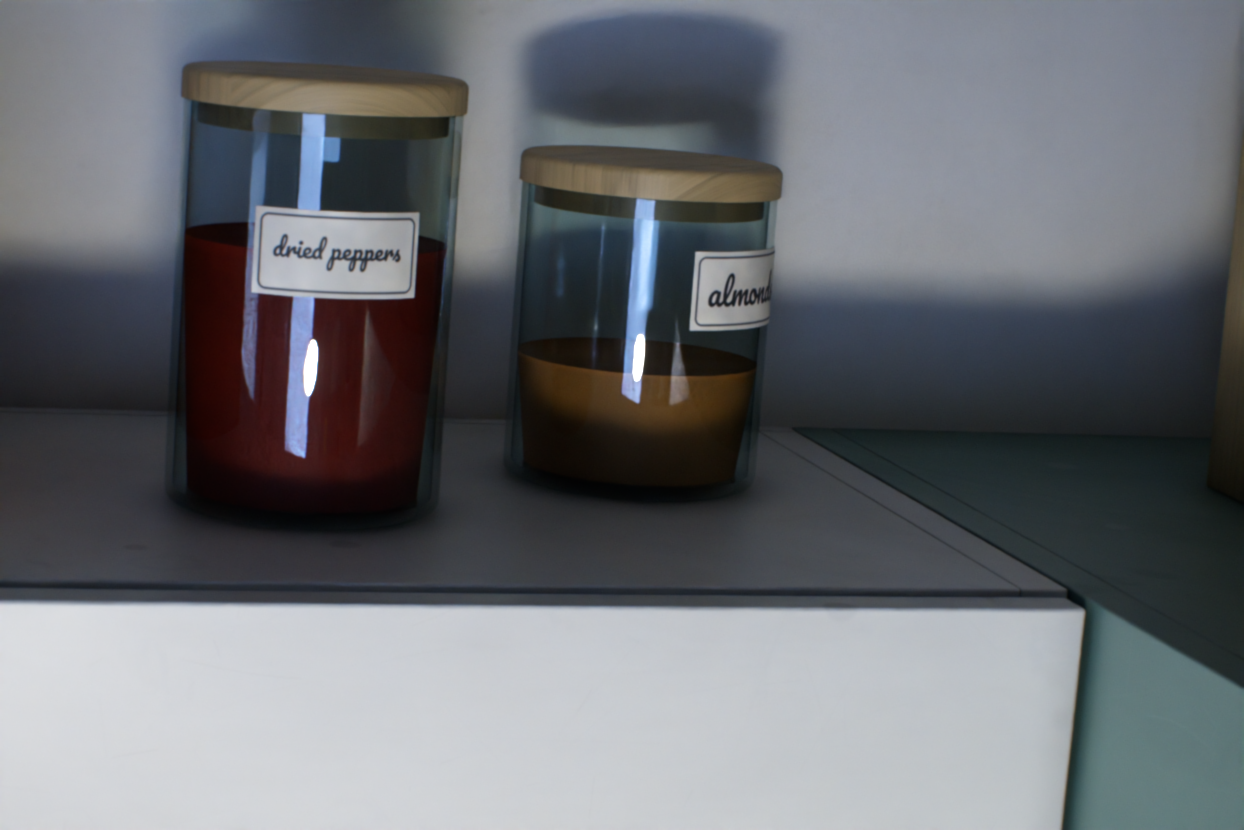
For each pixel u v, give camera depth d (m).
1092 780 0.992
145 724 0.911
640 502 1.108
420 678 0.933
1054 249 1.326
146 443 1.152
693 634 0.955
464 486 1.113
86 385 1.218
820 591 0.986
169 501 1.045
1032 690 0.993
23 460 1.099
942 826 0.993
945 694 0.984
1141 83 1.322
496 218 1.253
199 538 0.989
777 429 1.294
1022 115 1.309
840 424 1.313
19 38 1.184
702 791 0.966
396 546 1.000
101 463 1.105
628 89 1.258
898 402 1.319
